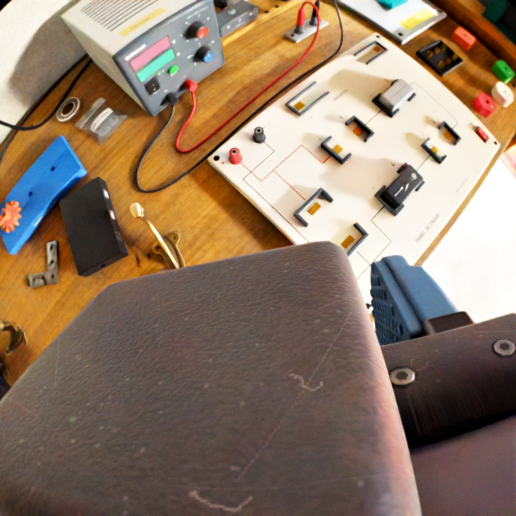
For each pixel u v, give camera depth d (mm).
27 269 411
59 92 434
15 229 396
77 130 425
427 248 395
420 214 383
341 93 398
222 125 412
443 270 1280
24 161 426
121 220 410
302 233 385
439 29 425
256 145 395
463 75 415
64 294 406
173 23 280
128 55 280
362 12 416
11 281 411
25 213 397
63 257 410
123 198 413
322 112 397
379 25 415
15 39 289
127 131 421
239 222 405
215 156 394
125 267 405
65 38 376
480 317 1257
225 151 396
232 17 390
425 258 395
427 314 64
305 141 394
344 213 386
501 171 1304
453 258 1282
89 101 429
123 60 281
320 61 421
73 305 404
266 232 403
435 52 414
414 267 85
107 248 381
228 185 409
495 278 1267
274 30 428
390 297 78
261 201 390
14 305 407
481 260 1276
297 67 421
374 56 403
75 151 422
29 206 397
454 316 58
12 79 352
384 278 85
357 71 401
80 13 283
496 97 403
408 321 65
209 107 419
